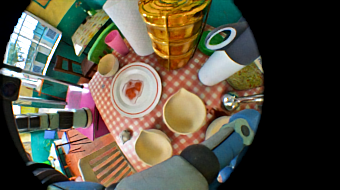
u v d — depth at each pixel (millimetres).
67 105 859
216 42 181
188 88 227
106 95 380
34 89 1208
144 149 225
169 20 90
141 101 288
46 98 1579
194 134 187
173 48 151
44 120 272
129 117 301
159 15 91
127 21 172
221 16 151
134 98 304
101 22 650
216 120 138
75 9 914
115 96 333
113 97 335
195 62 229
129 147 271
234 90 149
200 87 209
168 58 182
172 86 253
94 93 428
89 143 1366
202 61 217
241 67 69
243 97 94
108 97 372
